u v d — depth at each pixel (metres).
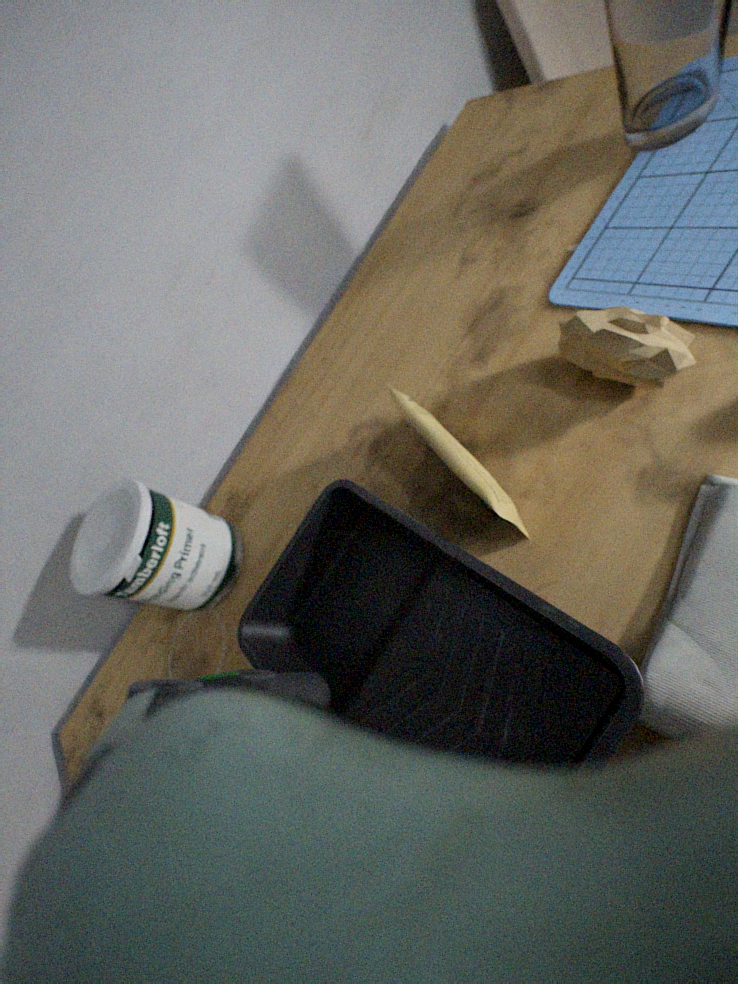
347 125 0.495
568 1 0.541
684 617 0.238
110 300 0.422
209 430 0.546
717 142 0.329
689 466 0.268
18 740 0.549
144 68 0.368
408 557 0.353
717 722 0.210
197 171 0.423
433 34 0.513
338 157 0.504
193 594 0.436
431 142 0.573
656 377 0.281
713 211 0.312
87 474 0.476
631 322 0.274
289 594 0.381
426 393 0.408
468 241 0.449
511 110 0.484
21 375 0.403
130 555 0.371
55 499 0.466
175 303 0.460
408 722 0.280
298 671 0.353
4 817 0.463
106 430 0.470
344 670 0.350
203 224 0.445
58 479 0.460
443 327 0.426
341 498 0.370
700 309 0.293
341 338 0.512
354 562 0.382
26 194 0.355
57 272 0.388
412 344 0.442
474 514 0.337
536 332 0.364
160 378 0.482
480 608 0.280
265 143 0.450
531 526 0.309
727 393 0.270
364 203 0.549
